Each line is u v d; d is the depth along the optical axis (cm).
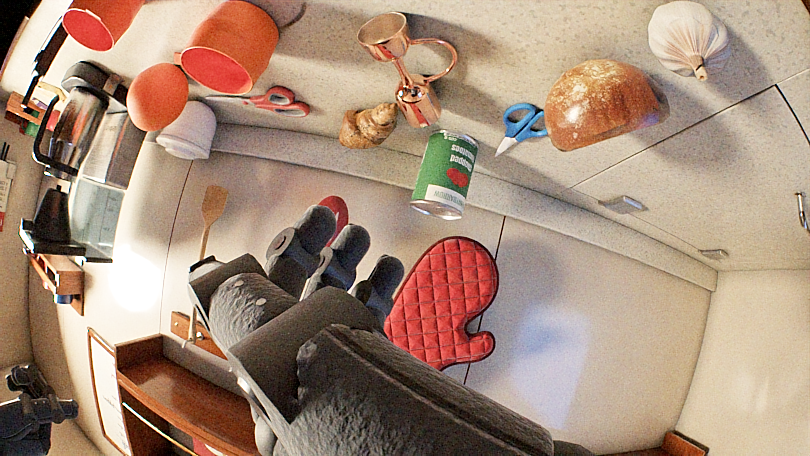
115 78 17.8
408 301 42.6
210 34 12.8
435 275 43.2
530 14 14.9
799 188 15.2
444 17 17.0
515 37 17.7
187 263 42.0
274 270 8.5
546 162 38.1
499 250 50.4
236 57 15.4
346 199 47.1
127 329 38.1
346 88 29.5
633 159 29.2
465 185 37.4
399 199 48.3
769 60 7.3
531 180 46.0
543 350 51.2
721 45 7.6
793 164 13.4
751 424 33.8
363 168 46.0
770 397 31.4
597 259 53.2
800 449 17.3
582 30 14.7
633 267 54.6
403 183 46.9
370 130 32.9
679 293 56.7
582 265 52.7
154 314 40.0
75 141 15.2
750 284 45.9
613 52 15.6
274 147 43.7
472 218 49.9
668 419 56.3
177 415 27.6
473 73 23.6
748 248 36.5
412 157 47.2
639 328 54.6
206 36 12.7
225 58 19.6
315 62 24.4
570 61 18.4
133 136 29.4
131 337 38.3
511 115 29.2
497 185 49.0
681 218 39.0
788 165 14.1
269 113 37.7
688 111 17.5
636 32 12.8
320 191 46.4
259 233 44.7
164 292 40.8
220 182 43.4
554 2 13.1
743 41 7.8
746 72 9.8
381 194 47.9
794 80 6.7
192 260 42.2
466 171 37.0
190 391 35.1
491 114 30.1
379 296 12.7
